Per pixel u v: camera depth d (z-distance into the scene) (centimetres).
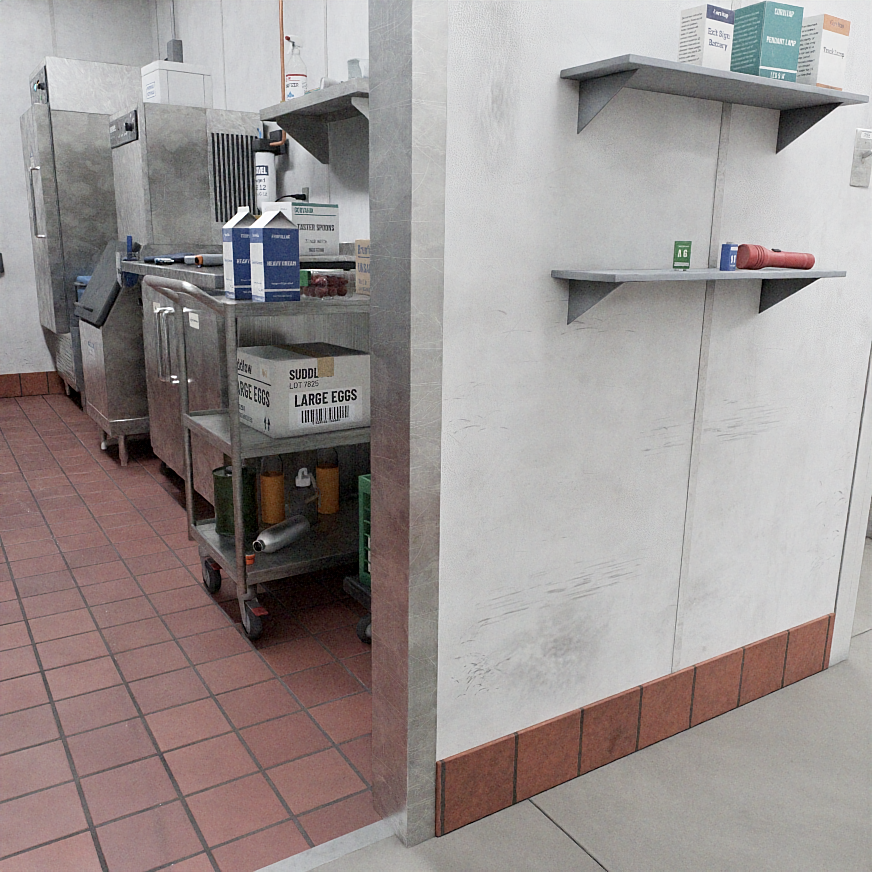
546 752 155.5
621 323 143.8
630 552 157.6
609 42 129.8
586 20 126.6
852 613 206.3
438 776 142.2
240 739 173.0
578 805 154.2
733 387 163.7
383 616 139.9
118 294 355.2
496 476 136.0
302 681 195.6
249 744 171.2
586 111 127.7
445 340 125.1
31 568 258.9
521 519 140.9
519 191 126.6
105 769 162.7
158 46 510.2
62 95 442.0
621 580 157.9
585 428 144.5
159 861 138.9
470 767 145.7
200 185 362.9
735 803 155.3
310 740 172.8
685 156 143.6
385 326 127.5
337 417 220.1
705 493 165.9
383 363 129.5
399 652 136.3
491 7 117.5
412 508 128.1
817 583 195.3
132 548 276.4
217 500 234.3
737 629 181.8
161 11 497.3
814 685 197.1
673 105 139.7
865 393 189.1
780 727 179.8
